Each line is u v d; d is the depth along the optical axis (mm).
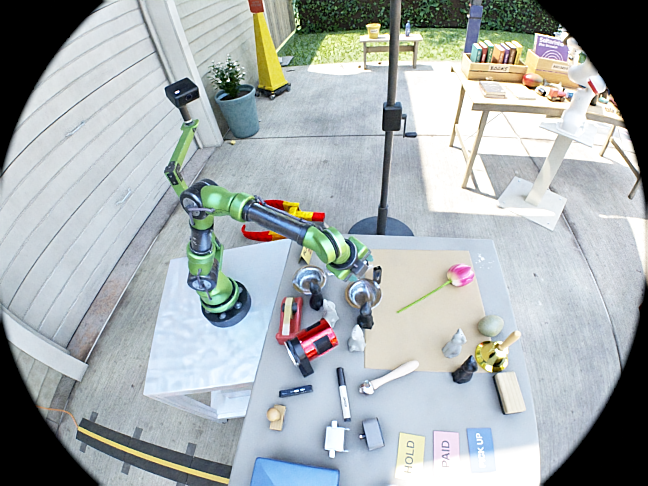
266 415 707
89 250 1870
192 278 801
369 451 631
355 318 856
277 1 5214
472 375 684
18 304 1343
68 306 1700
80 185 1762
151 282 1970
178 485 1163
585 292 1552
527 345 1416
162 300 1065
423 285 902
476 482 555
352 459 624
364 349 793
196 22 2486
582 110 1431
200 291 862
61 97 1524
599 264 1657
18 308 1341
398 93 3525
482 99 1698
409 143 2746
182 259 1191
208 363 889
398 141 2787
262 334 937
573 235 1836
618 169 2240
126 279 2013
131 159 2200
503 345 658
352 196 2328
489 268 915
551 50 1743
